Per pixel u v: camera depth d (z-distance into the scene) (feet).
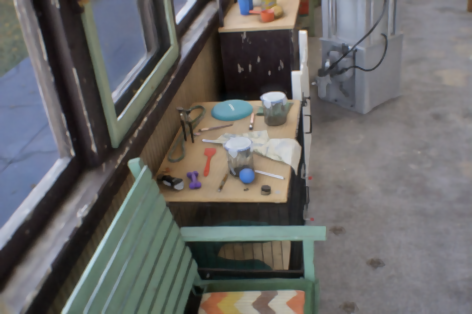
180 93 9.656
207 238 6.550
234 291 6.552
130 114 7.134
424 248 9.136
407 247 9.199
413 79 14.911
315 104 14.209
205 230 6.654
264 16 11.487
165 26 8.712
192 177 7.452
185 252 6.620
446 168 11.086
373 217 9.977
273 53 11.645
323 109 13.916
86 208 5.662
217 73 12.563
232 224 9.313
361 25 12.522
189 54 9.493
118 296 5.088
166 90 8.222
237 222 9.337
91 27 6.039
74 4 5.767
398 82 13.945
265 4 12.027
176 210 8.829
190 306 8.494
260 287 6.547
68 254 5.516
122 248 5.337
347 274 8.799
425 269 8.717
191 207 9.708
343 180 11.092
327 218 10.090
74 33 5.816
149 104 7.721
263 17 11.516
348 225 9.855
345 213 10.163
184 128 8.407
